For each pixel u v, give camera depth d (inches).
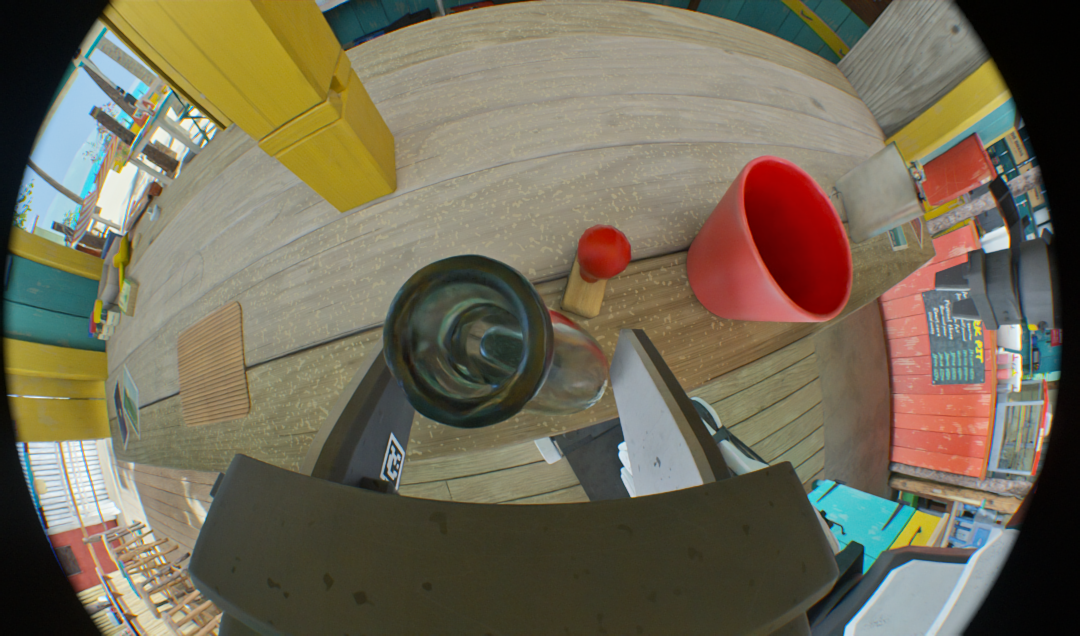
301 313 8.35
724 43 10.42
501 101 9.35
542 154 9.05
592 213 8.70
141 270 8.89
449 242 8.60
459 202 8.77
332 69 4.40
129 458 6.90
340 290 8.44
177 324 8.33
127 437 7.12
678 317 8.29
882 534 15.33
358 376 2.51
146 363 8.02
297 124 4.55
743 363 8.10
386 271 8.50
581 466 35.65
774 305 4.95
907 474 30.40
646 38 10.13
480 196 8.79
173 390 7.88
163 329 8.30
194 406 7.71
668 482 2.18
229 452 7.62
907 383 35.33
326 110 4.63
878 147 10.02
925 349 29.20
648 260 8.56
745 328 8.24
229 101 2.84
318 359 8.15
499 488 41.57
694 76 9.75
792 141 9.40
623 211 8.71
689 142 9.14
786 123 9.56
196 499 38.63
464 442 7.87
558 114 9.24
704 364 8.11
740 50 10.40
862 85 10.00
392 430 2.63
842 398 42.38
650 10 10.69
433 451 7.83
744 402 42.89
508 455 42.27
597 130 9.14
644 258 8.81
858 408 41.87
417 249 8.58
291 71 3.20
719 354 8.14
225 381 7.90
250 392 7.98
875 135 10.23
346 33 31.69
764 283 4.75
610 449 35.91
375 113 7.27
